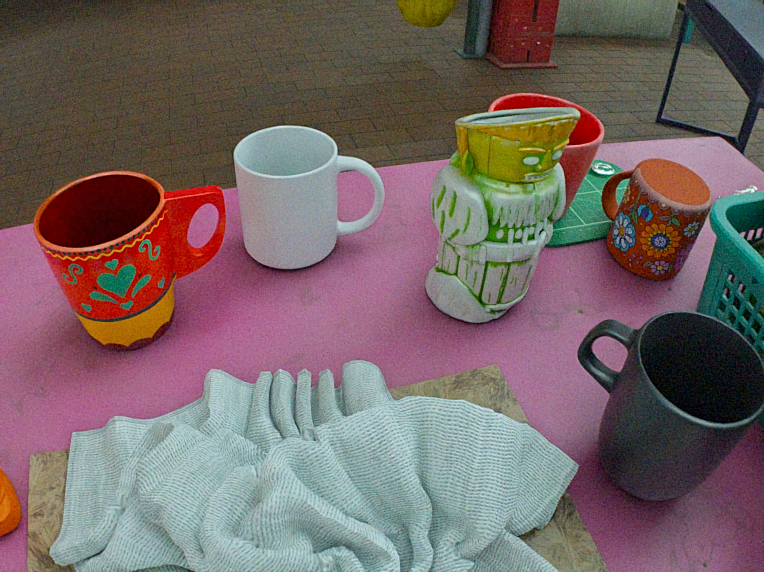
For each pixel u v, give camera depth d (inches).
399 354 17.17
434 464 12.01
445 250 17.52
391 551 10.83
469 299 17.55
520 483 13.05
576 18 143.07
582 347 13.64
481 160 15.05
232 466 13.18
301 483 10.72
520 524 12.39
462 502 11.52
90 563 11.04
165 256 15.81
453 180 15.58
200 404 15.25
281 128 19.39
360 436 11.62
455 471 11.73
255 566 9.80
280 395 14.60
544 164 14.48
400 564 11.89
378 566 10.78
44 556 11.68
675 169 19.29
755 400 11.50
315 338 17.49
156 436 13.23
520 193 15.18
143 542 10.96
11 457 13.66
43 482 13.17
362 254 20.46
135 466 12.85
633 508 13.44
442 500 11.87
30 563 11.49
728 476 13.97
